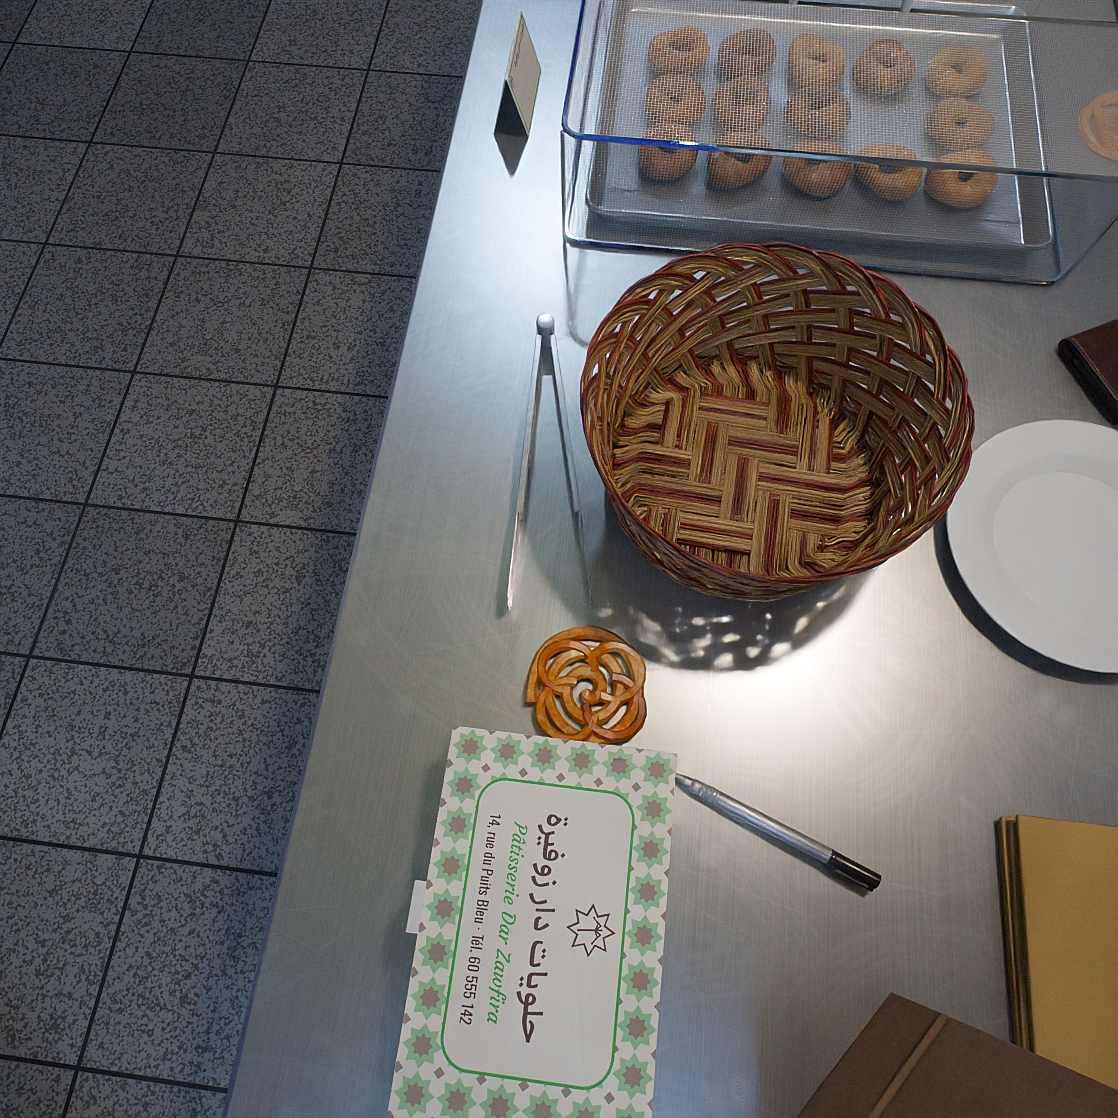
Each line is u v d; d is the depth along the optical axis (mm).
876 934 498
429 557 592
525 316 667
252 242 1714
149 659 1390
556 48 779
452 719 549
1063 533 587
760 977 490
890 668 557
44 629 1412
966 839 517
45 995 1206
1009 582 570
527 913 450
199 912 1244
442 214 707
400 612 577
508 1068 423
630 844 462
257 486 1506
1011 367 643
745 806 515
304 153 1803
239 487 1506
